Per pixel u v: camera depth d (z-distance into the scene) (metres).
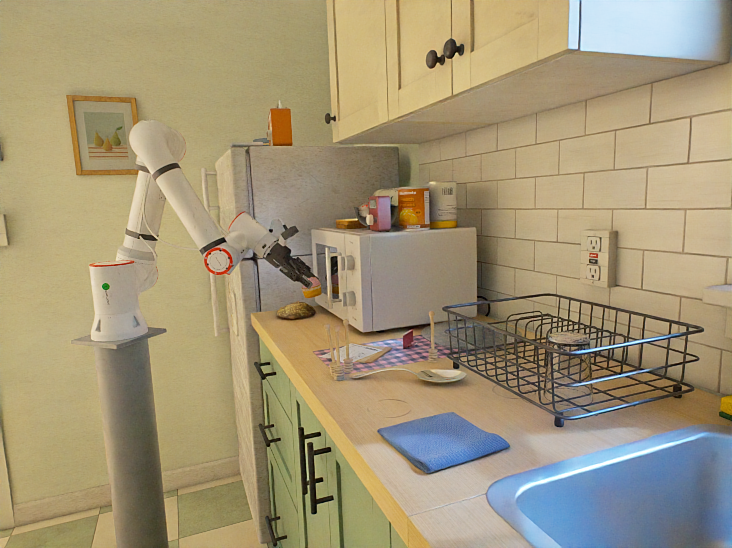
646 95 0.921
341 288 1.392
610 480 0.645
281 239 1.516
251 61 2.143
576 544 0.633
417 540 0.531
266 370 1.546
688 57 0.753
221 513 2.053
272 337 1.307
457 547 0.499
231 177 1.606
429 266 1.309
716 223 0.824
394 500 0.582
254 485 1.772
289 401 1.240
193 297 2.175
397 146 1.919
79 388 2.056
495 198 1.368
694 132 0.845
